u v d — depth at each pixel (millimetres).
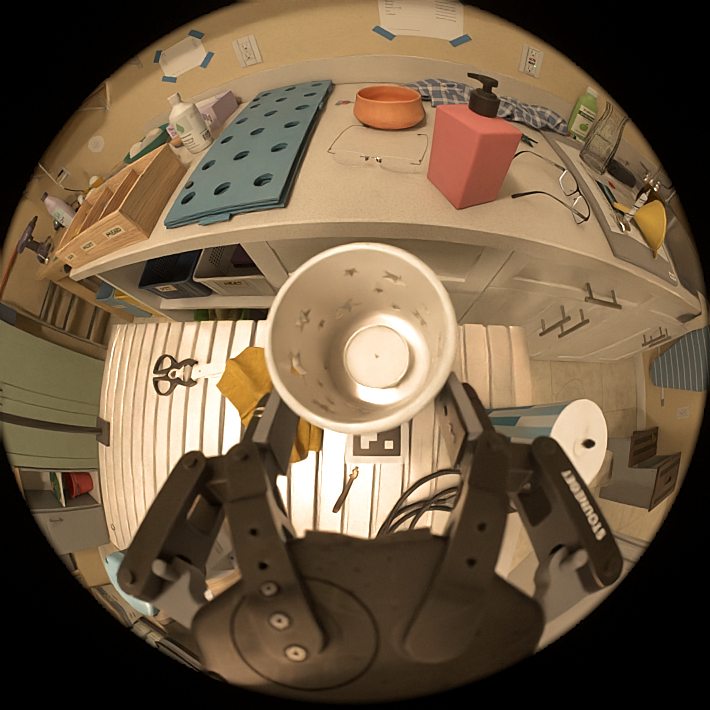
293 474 338
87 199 359
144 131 486
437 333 108
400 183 312
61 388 795
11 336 401
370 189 313
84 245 314
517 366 343
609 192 275
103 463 363
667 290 219
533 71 254
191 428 369
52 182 435
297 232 330
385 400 155
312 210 311
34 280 670
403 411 81
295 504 324
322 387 136
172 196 378
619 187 280
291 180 322
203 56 287
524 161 317
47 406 660
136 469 355
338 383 164
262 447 80
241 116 412
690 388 379
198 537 55
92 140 390
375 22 248
